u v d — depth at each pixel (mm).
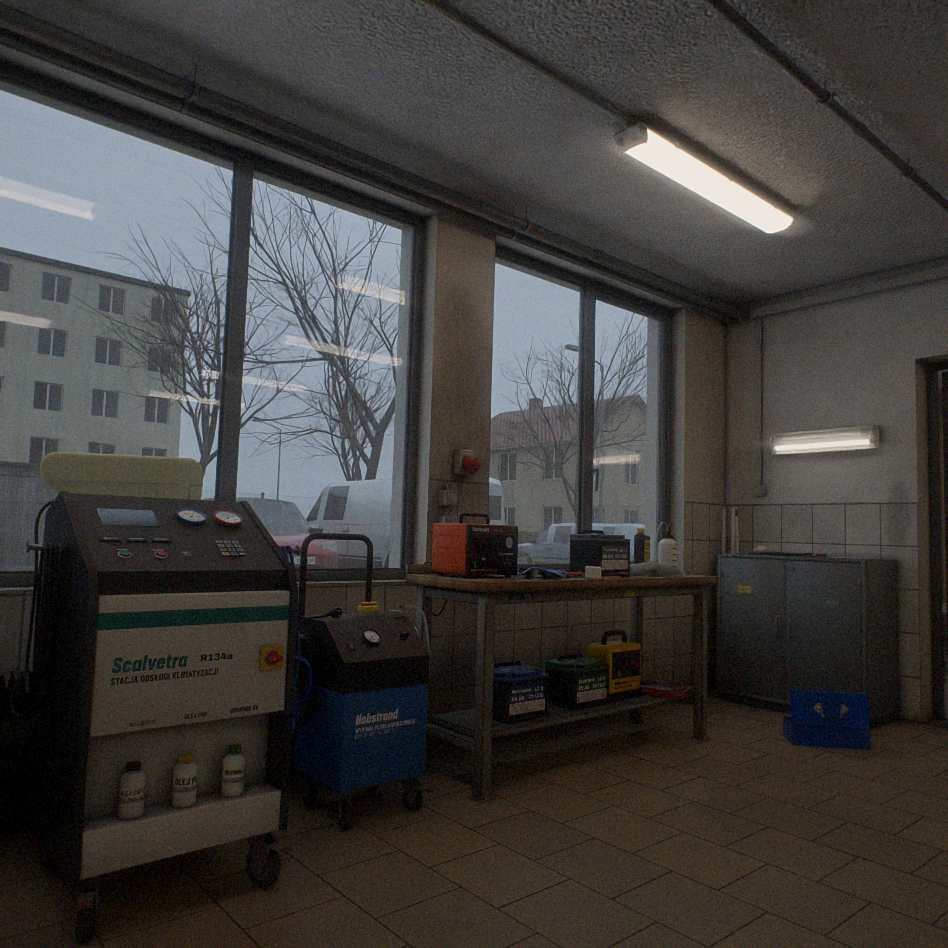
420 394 3569
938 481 4313
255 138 2882
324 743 2487
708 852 2322
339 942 1753
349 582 3177
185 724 1972
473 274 3708
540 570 3020
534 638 3878
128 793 1806
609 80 2672
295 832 2383
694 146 3101
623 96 2766
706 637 3686
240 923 1825
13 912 1845
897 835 2504
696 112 2855
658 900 2004
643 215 3775
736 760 3311
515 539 3065
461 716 3045
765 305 5011
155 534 2030
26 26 2292
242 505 2369
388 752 2522
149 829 1812
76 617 1821
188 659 1889
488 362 3749
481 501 3678
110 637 1773
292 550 2271
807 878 2164
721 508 5093
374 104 2865
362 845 2298
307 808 2591
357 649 2505
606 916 1910
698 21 2355
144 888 1986
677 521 4832
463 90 2758
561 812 2623
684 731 3790
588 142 3094
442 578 2915
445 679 3485
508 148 3161
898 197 3500
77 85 2627
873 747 3593
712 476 5041
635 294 4690
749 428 5035
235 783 1975
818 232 3918
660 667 4572
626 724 3897
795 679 4225
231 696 1957
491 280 3786
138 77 2693
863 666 3952
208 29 2461
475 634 3618
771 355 4952
